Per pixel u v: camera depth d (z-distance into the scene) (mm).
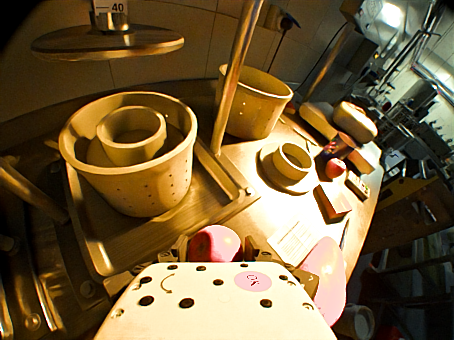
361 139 528
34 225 166
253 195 320
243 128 396
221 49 411
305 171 360
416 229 765
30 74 161
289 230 314
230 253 147
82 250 154
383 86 1900
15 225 144
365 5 290
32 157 211
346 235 347
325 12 464
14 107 171
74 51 54
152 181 163
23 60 136
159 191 187
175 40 95
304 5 398
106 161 169
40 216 176
